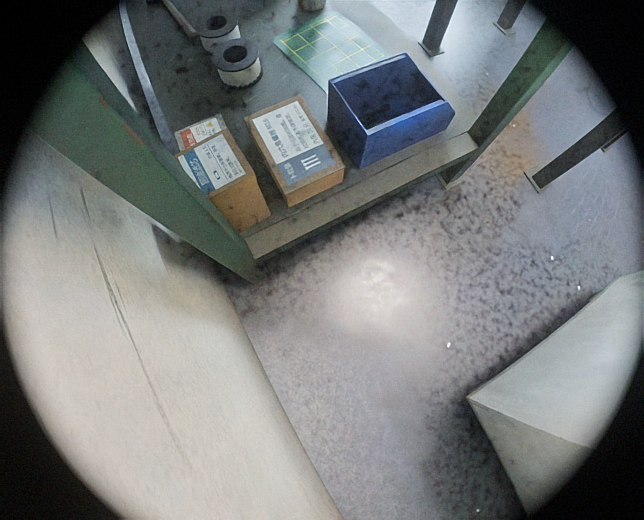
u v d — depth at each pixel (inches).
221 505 10.11
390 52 27.92
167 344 13.19
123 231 14.23
